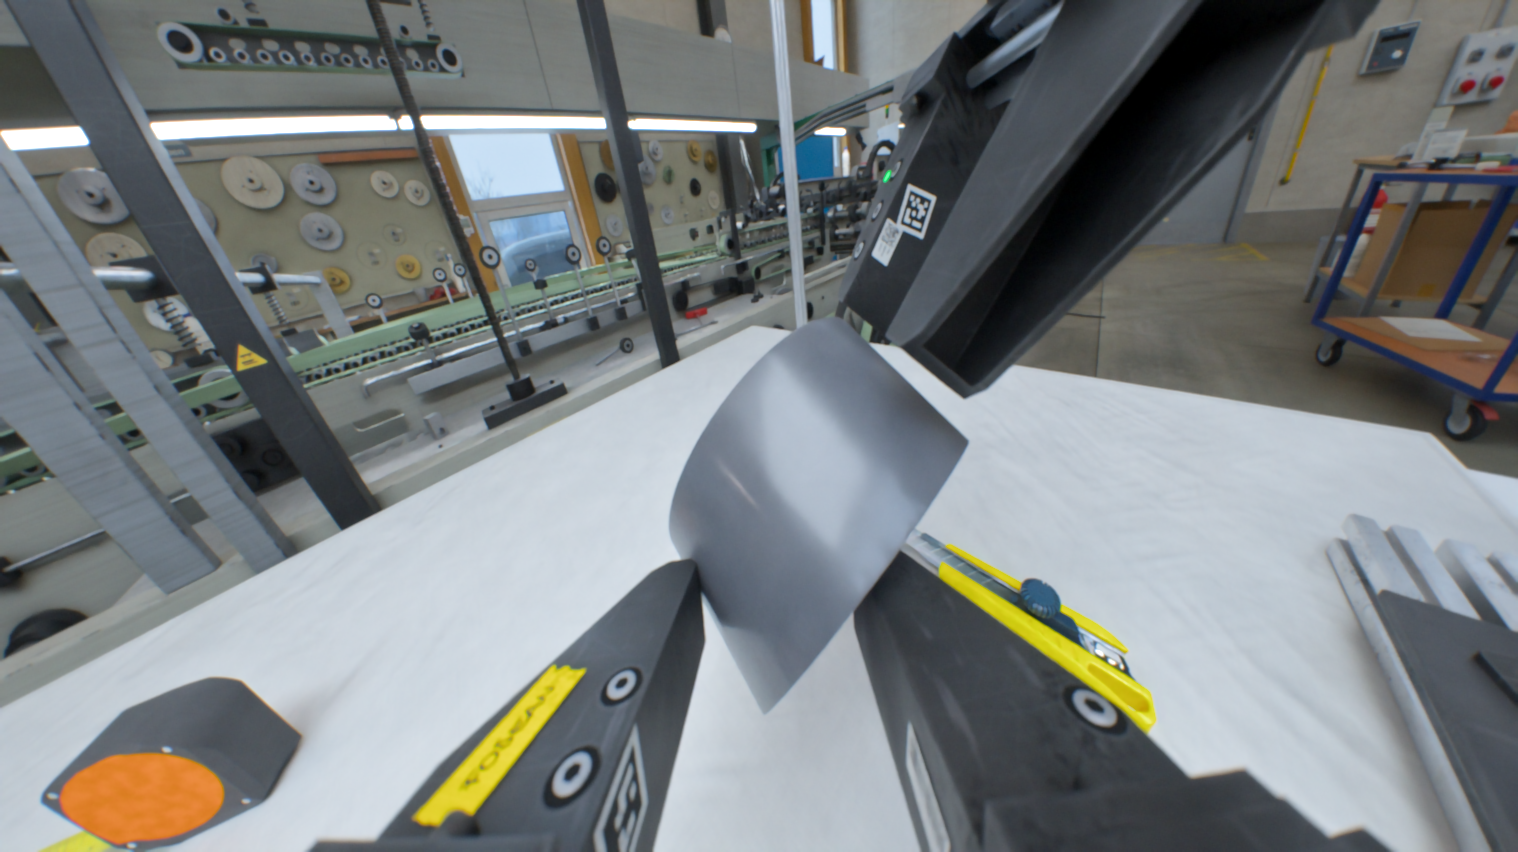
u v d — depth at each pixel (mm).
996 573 243
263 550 520
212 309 445
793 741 195
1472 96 2533
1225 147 52
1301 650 180
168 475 638
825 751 189
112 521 428
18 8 308
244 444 694
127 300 1779
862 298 140
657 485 422
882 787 173
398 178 2553
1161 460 316
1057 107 61
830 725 198
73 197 1590
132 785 164
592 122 1917
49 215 355
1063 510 291
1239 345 2013
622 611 87
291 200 2188
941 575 253
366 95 1282
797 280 728
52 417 383
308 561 405
